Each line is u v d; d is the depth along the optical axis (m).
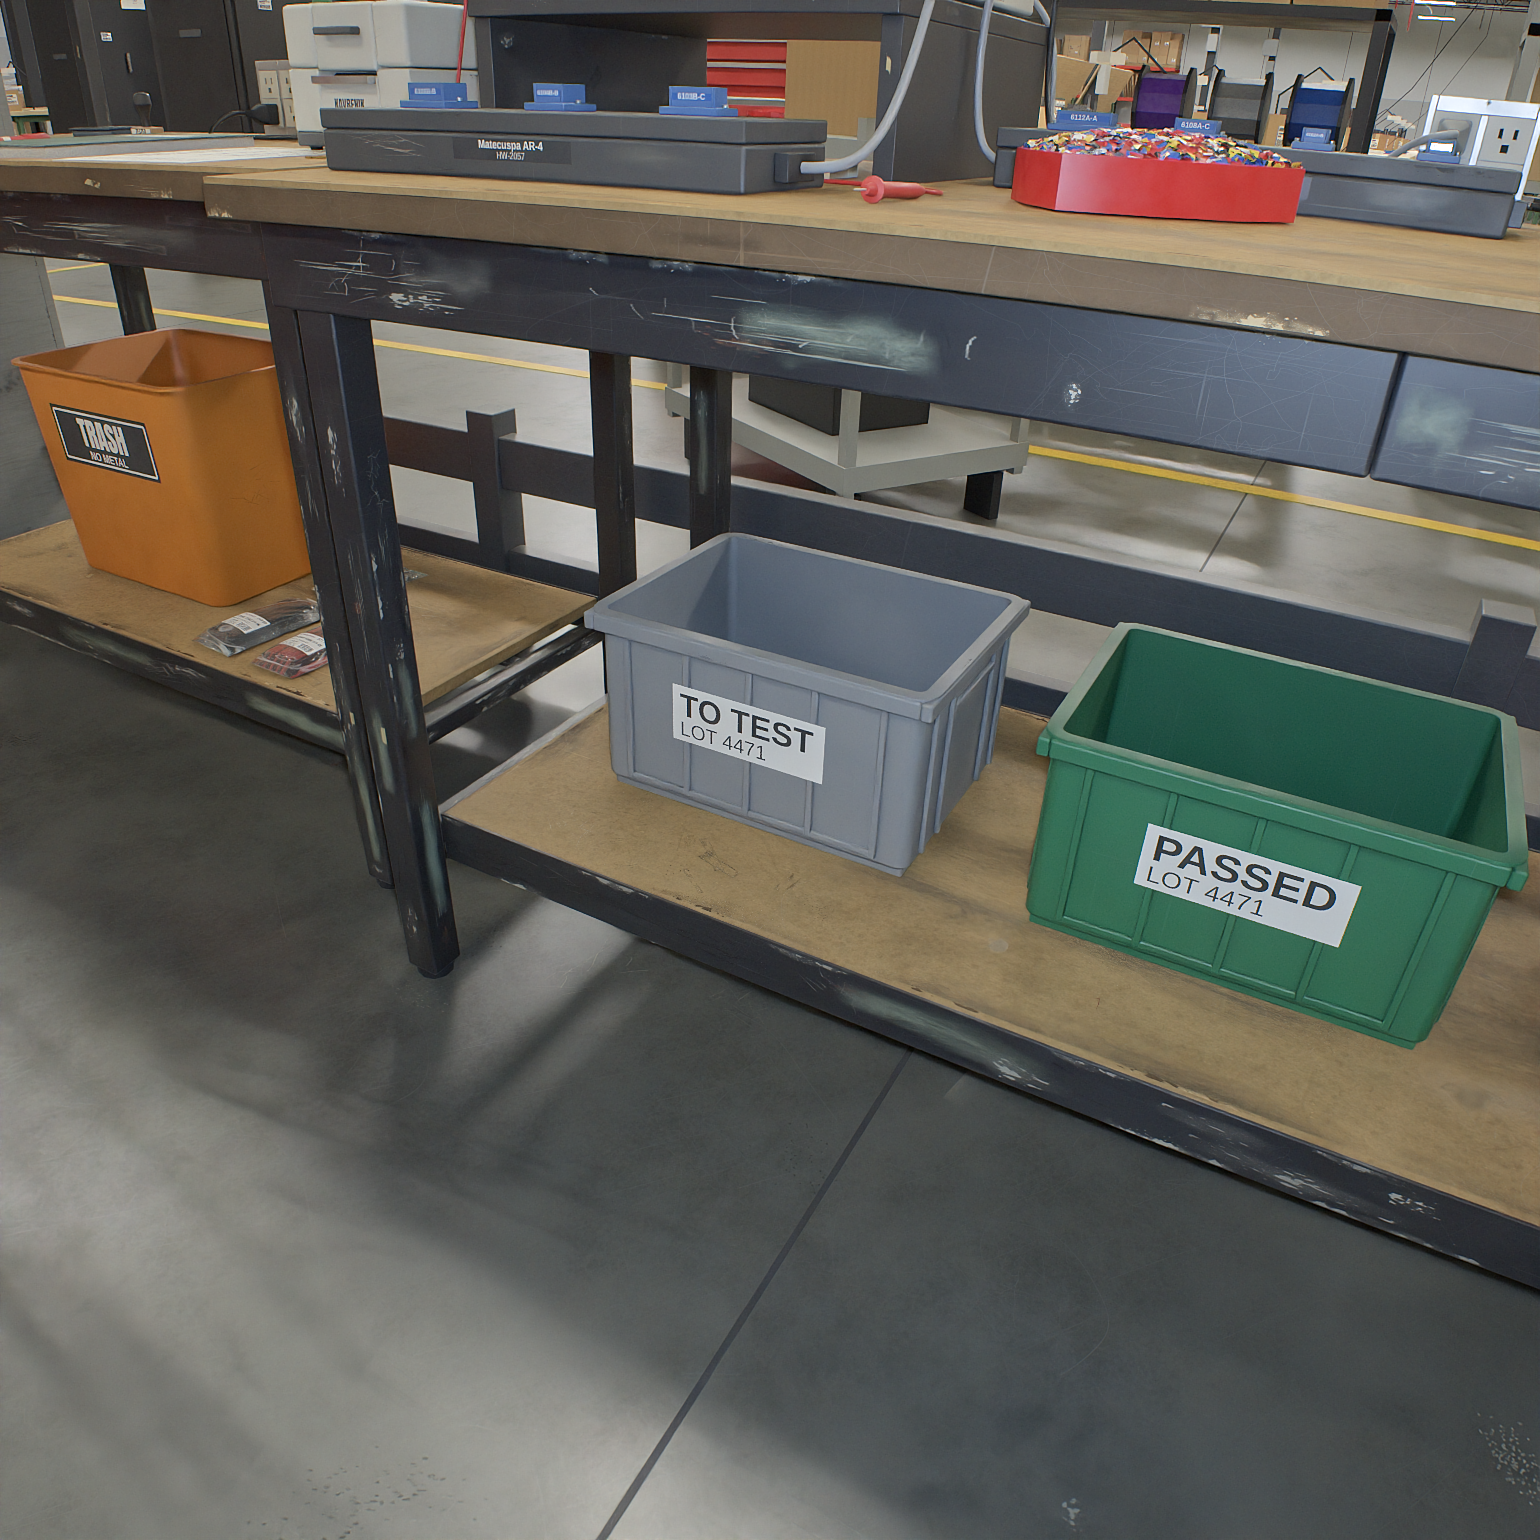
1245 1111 0.906
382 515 1.040
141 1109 1.134
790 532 1.661
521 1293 0.980
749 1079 1.209
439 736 1.465
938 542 1.553
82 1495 0.808
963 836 1.234
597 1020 1.277
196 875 1.474
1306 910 0.944
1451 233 0.846
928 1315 0.977
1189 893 0.992
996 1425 0.893
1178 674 1.195
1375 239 0.746
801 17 0.953
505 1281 0.990
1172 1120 0.931
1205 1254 1.036
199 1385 0.890
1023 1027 0.983
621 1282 0.994
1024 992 1.022
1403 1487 0.850
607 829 1.221
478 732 1.826
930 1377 0.927
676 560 1.313
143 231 1.130
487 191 0.765
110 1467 0.828
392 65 1.153
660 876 1.152
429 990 1.307
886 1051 1.252
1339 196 0.870
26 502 2.224
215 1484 0.823
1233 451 0.634
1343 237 0.741
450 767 1.731
